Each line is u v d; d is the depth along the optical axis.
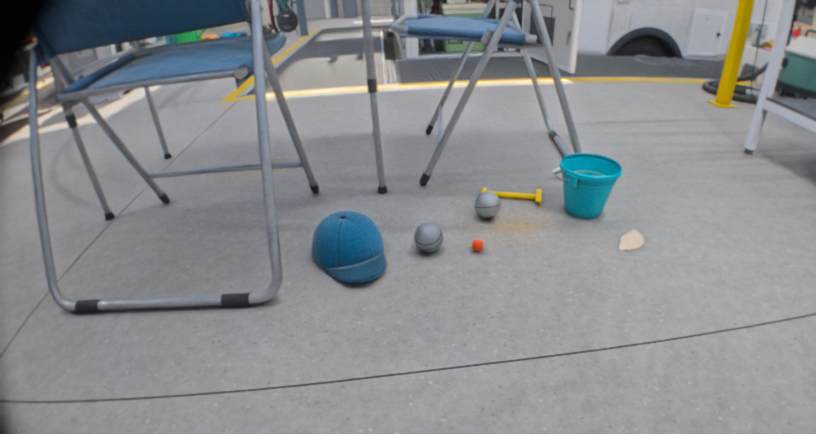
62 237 1.116
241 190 1.324
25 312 0.836
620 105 2.101
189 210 1.221
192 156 1.613
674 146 1.602
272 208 0.814
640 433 0.600
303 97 2.343
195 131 1.900
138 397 0.660
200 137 1.816
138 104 2.510
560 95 1.129
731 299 0.841
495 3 3.328
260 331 0.793
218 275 0.945
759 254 0.976
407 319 0.814
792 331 0.755
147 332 0.790
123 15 0.708
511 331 0.782
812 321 0.775
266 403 0.657
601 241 1.033
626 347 0.742
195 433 0.608
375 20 6.837
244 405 0.653
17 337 0.768
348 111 2.059
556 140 1.593
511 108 2.047
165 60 0.868
